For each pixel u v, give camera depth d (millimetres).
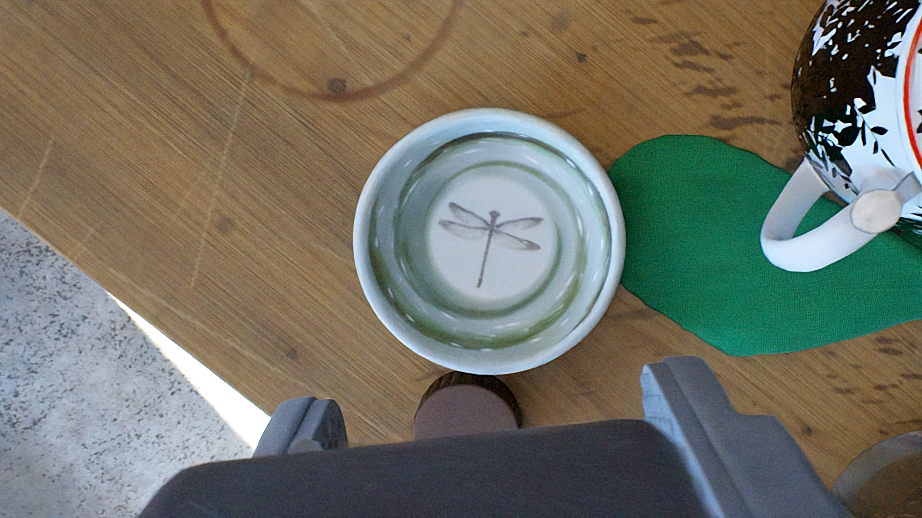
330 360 306
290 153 292
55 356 1304
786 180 277
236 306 305
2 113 299
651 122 279
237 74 288
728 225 281
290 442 123
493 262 285
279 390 310
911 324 285
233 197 297
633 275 288
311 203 295
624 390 298
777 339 280
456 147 274
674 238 284
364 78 285
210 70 289
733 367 293
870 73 203
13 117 299
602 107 280
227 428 1302
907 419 291
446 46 280
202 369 1286
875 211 193
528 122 260
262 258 301
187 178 297
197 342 309
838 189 244
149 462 1326
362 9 280
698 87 276
